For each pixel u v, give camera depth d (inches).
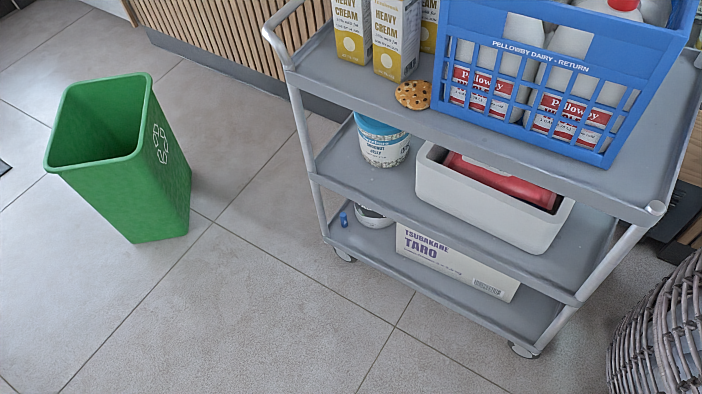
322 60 40.69
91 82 62.63
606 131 29.33
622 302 60.81
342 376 57.89
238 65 86.56
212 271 67.36
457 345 59.10
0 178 80.21
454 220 46.64
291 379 58.10
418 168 44.49
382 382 57.18
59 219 74.43
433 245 54.12
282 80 81.72
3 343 63.28
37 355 62.01
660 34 23.45
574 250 43.92
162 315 64.04
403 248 58.51
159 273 67.75
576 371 56.41
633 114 27.42
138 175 57.68
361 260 60.50
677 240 59.61
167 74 92.89
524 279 42.41
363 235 62.22
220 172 77.71
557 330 46.19
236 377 58.68
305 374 58.33
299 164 77.56
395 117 35.60
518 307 55.27
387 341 59.98
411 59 37.58
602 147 31.26
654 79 25.25
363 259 59.88
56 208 75.73
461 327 60.36
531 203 43.92
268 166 77.76
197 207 73.97
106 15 106.04
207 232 71.19
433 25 37.84
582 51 27.10
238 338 61.50
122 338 62.56
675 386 32.23
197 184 76.60
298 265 66.98
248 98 87.40
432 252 55.51
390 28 34.54
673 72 37.03
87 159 63.59
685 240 58.83
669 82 36.44
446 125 35.45
